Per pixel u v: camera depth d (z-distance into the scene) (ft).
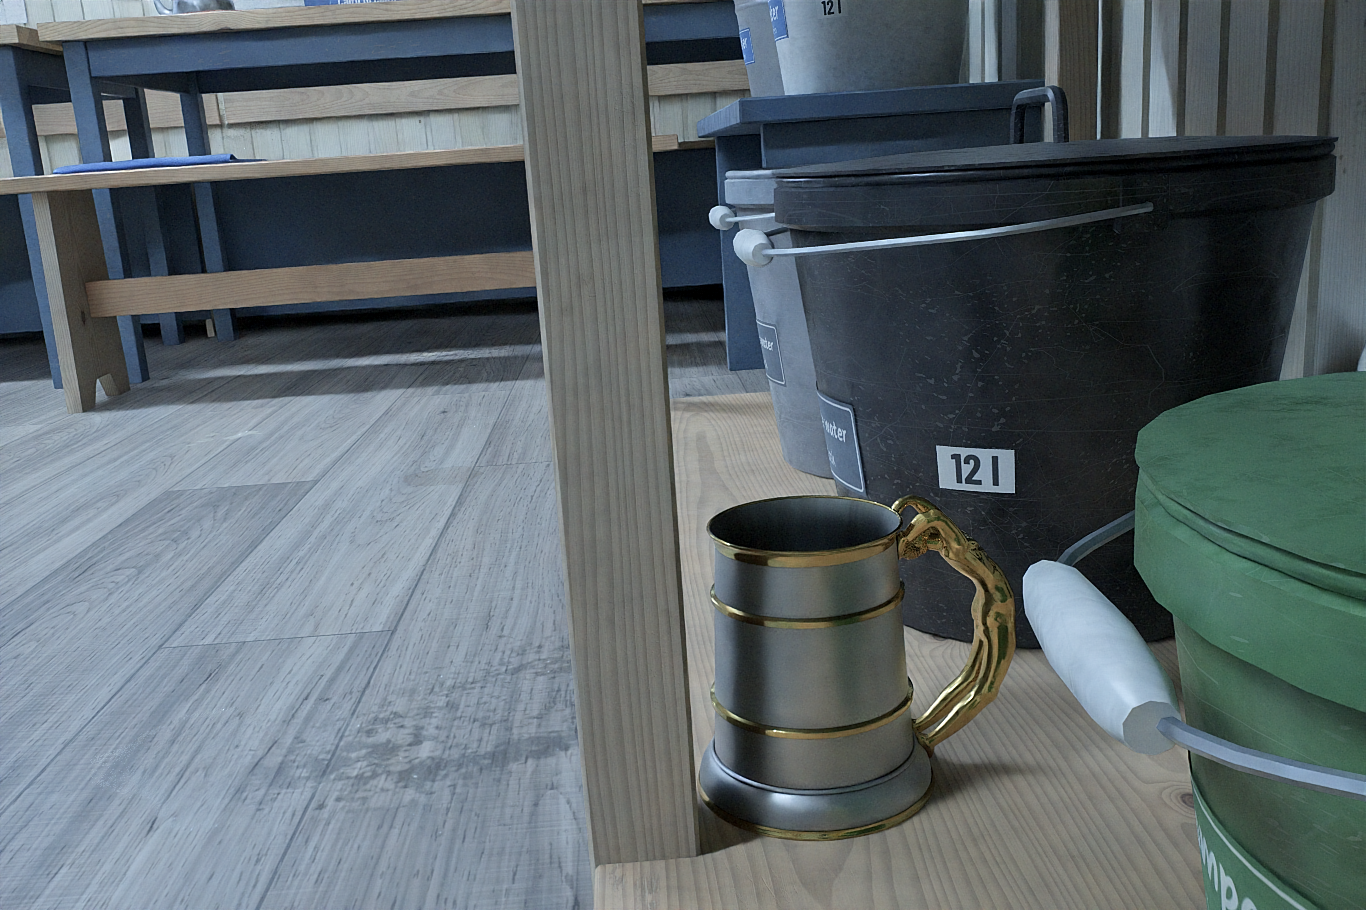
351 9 8.185
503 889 2.312
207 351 10.293
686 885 1.581
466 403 7.206
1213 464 0.927
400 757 2.865
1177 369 2.028
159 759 2.935
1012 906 1.493
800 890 1.554
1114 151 1.913
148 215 10.601
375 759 2.863
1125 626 0.897
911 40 5.071
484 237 11.147
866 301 2.160
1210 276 1.985
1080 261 1.951
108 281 7.924
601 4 1.383
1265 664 0.801
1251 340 2.083
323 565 4.338
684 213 11.180
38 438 7.005
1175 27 3.938
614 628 1.561
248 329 11.688
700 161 11.078
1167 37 4.000
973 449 2.119
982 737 1.920
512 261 8.058
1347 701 0.746
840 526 1.842
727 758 1.747
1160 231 1.935
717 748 1.783
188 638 3.717
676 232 11.218
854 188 2.076
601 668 1.573
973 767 1.830
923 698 2.068
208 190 10.575
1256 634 0.805
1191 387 2.051
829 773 1.669
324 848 2.495
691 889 1.571
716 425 4.270
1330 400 1.081
